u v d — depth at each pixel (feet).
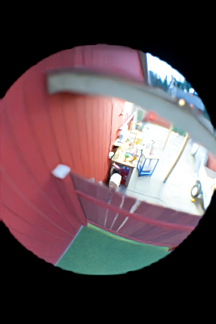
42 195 2.383
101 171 6.694
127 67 5.295
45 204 2.554
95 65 2.512
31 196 2.020
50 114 1.947
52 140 2.270
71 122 2.690
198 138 1.013
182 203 7.349
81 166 4.011
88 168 4.680
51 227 3.010
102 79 1.181
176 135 19.332
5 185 1.321
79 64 1.943
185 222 2.083
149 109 1.184
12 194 1.494
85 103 2.948
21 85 1.036
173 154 13.494
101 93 1.329
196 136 1.019
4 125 1.082
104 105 4.195
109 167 8.438
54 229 3.218
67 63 1.616
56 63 1.377
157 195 8.410
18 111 1.242
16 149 1.489
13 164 1.454
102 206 3.255
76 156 3.473
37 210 2.345
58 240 3.663
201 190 6.870
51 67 1.347
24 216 1.827
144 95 1.098
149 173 9.951
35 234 2.215
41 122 1.810
